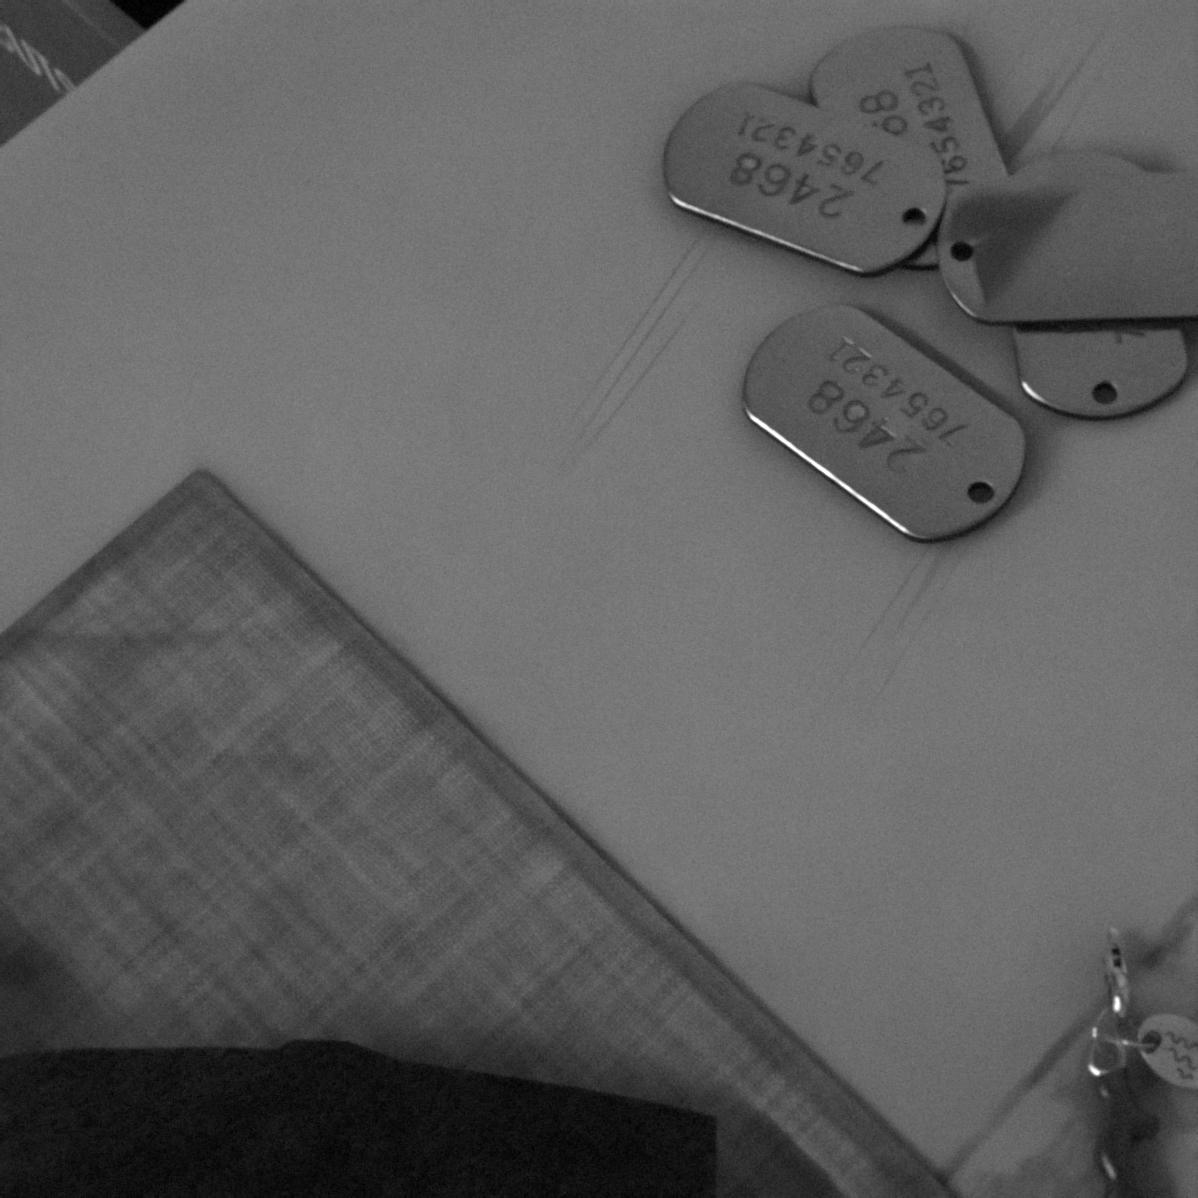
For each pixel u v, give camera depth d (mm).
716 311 503
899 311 500
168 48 540
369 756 472
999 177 500
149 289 518
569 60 529
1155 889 450
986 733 464
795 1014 448
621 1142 426
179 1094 423
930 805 460
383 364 506
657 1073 444
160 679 482
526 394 500
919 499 480
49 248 524
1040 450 485
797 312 502
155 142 531
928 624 474
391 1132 421
